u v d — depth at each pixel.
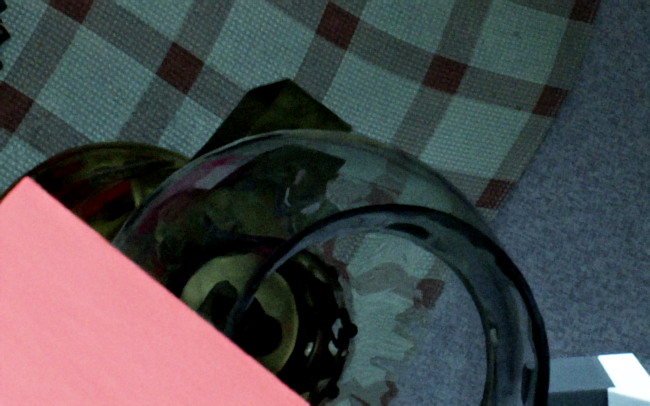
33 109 0.390
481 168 0.432
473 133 0.433
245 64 0.412
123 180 0.311
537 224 0.439
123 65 0.400
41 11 0.394
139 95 0.401
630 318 0.446
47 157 0.389
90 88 0.396
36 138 0.389
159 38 0.405
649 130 0.457
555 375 0.196
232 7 0.413
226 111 0.409
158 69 0.404
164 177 0.312
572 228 0.443
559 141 0.446
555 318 0.437
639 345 0.446
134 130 0.399
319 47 0.420
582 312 0.441
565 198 0.444
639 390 0.187
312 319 0.266
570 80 0.447
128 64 0.401
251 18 0.415
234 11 0.413
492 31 0.441
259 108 0.372
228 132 0.370
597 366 0.199
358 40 0.425
